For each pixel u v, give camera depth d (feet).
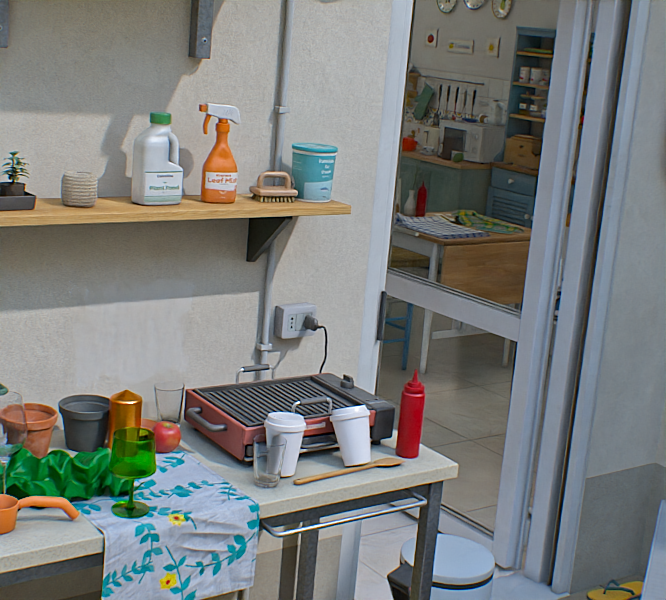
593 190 12.425
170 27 8.832
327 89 9.779
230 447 8.663
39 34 8.266
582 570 13.261
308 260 10.066
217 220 9.452
